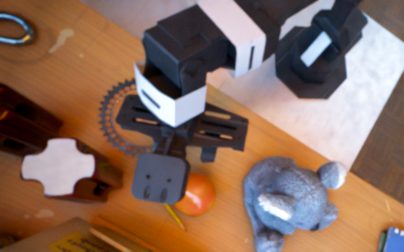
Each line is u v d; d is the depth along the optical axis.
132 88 0.609
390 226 0.684
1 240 0.486
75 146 0.431
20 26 0.586
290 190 0.462
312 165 0.668
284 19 0.353
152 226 0.572
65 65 0.589
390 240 0.659
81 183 0.437
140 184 0.307
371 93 0.886
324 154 0.817
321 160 0.675
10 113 0.424
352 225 0.664
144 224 0.569
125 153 0.582
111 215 0.560
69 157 0.427
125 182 0.575
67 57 0.592
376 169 1.515
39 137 0.496
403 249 0.662
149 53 0.291
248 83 0.804
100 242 0.505
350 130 0.849
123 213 0.565
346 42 0.697
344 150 0.833
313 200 0.460
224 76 0.792
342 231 0.656
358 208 0.674
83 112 0.581
